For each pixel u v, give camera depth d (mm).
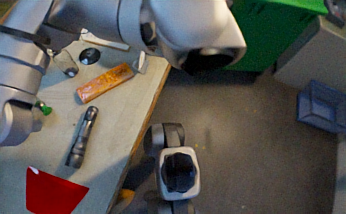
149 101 431
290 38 1012
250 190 1170
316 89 1437
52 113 399
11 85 165
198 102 1374
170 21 152
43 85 422
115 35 185
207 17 149
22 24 166
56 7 179
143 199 1096
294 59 1260
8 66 163
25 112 190
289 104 1445
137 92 437
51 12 177
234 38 158
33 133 378
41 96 411
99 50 472
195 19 150
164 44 167
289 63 1312
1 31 159
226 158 1236
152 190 1110
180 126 569
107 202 344
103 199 345
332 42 1010
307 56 1190
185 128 1289
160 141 535
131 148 387
